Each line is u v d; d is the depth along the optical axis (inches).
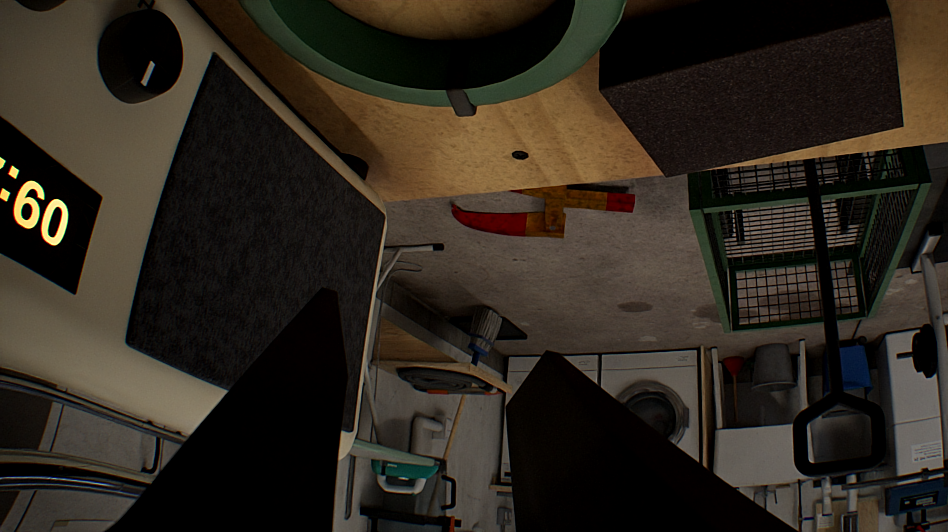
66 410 34.57
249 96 8.97
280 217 9.38
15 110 4.94
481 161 12.86
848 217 71.91
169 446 43.99
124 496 6.56
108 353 5.83
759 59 8.28
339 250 10.79
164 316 6.75
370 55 9.27
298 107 11.43
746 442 137.81
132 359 6.17
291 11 8.27
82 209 5.76
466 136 12.10
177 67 6.92
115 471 6.51
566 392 2.42
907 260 105.61
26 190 4.97
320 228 10.35
